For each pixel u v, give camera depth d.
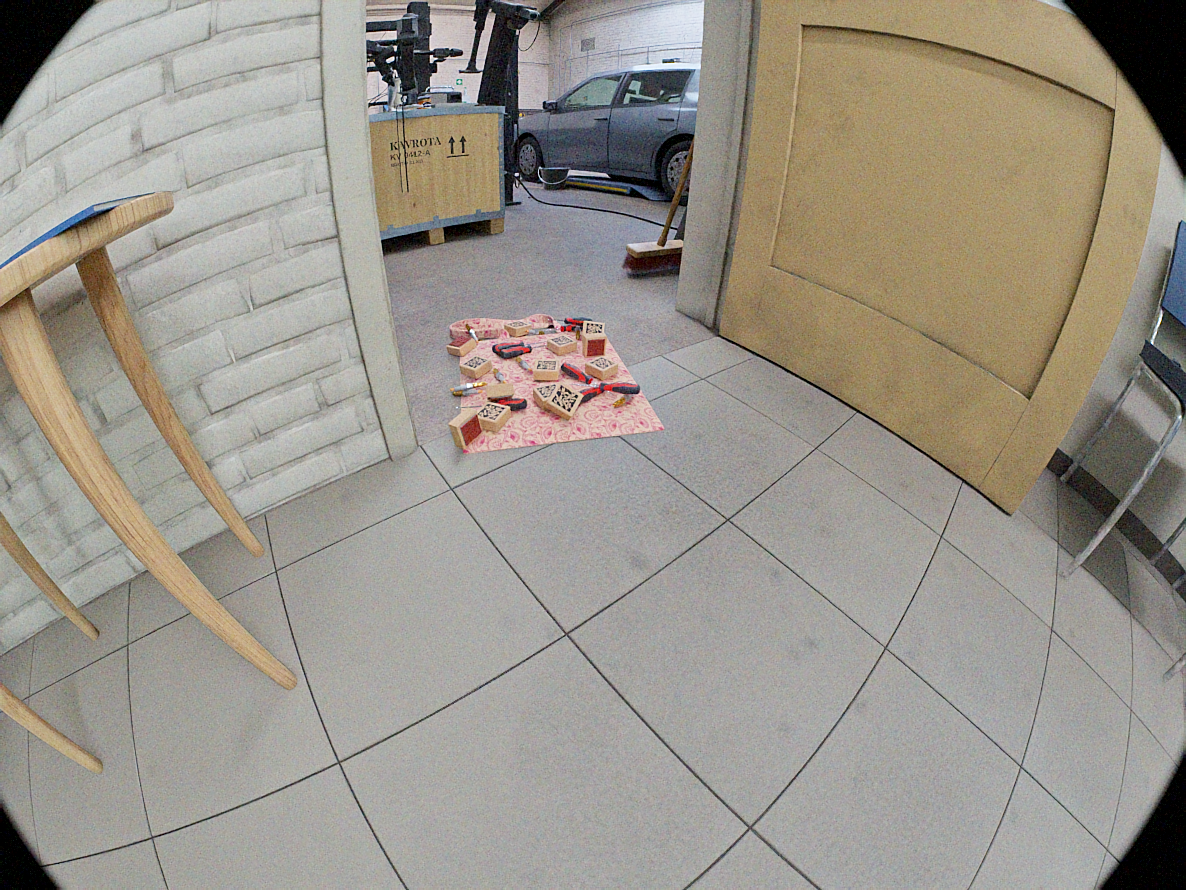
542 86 7.592
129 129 0.207
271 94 0.305
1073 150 0.265
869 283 0.755
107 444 0.370
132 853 0.176
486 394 0.861
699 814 0.333
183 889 0.177
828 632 0.487
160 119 0.229
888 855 0.260
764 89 0.692
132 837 0.192
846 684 0.429
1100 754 0.230
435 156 1.700
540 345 1.034
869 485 0.704
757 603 0.526
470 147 1.770
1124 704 0.264
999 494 0.643
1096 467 0.630
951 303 0.621
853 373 0.864
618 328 1.153
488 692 0.433
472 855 0.297
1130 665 0.310
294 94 0.323
